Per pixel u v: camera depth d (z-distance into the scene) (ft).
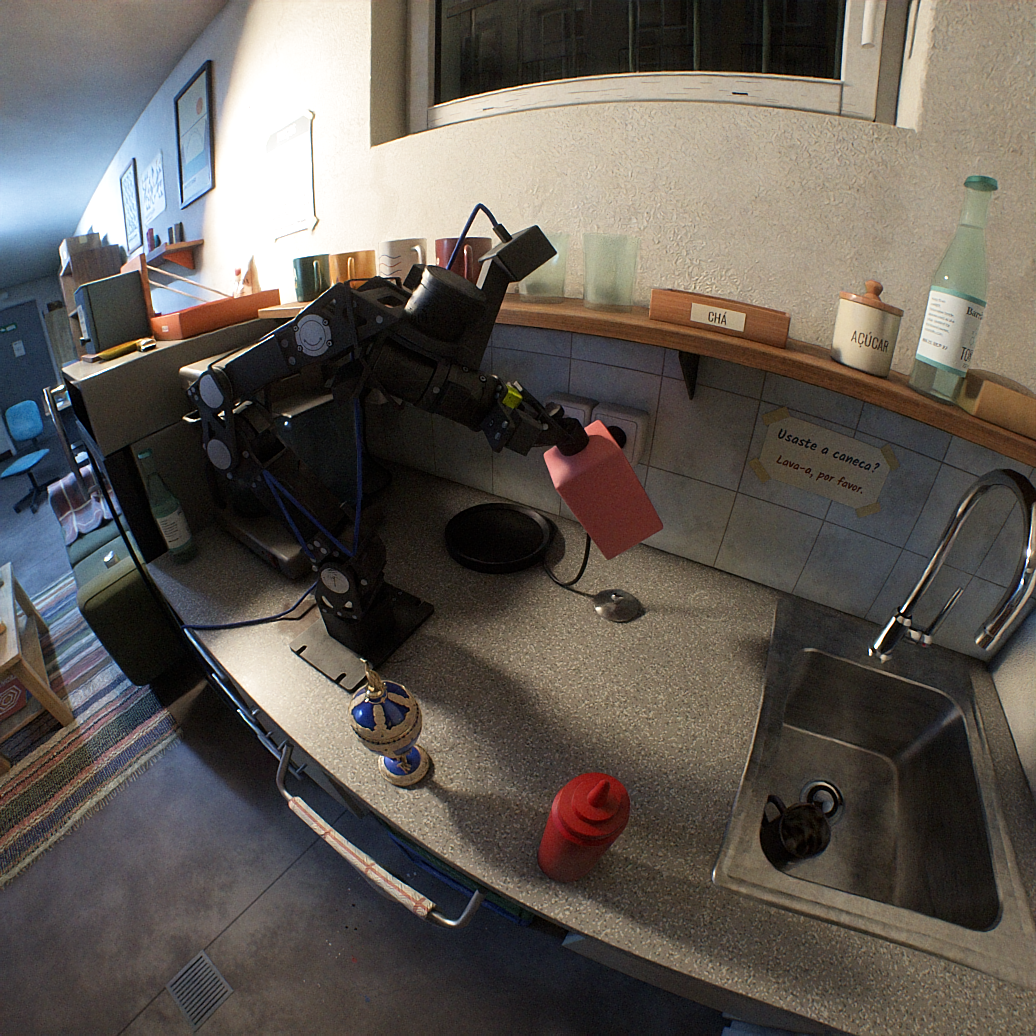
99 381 1.737
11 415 7.670
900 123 0.934
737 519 2.105
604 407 2.146
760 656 1.763
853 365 1.134
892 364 1.347
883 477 1.549
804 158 1.148
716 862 1.016
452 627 1.982
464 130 1.837
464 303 1.051
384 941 2.487
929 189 0.911
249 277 2.613
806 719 1.891
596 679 1.729
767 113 1.121
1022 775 0.904
